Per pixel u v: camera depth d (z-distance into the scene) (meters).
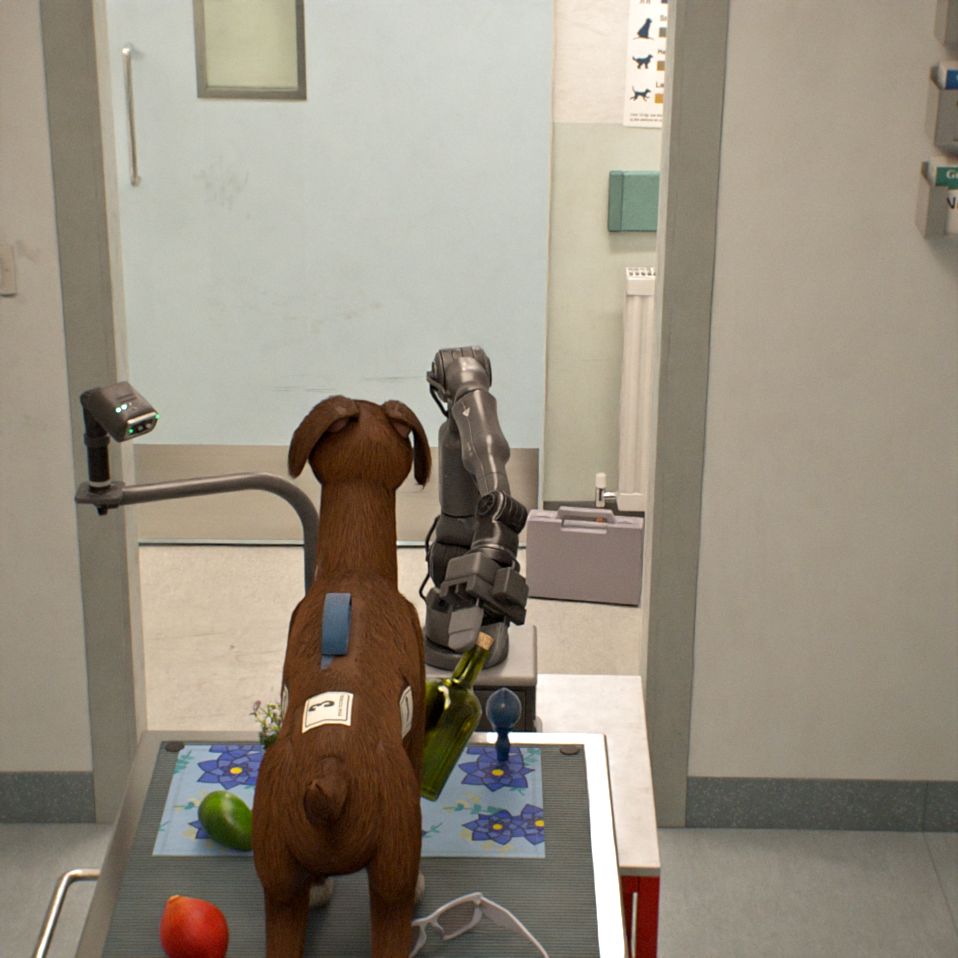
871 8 3.715
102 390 2.897
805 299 3.908
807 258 3.879
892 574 4.112
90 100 3.771
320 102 5.056
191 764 2.826
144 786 2.786
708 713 4.225
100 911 2.536
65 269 3.883
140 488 3.007
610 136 5.142
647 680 4.194
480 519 2.688
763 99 3.773
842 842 4.276
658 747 4.246
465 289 5.225
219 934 2.403
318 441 2.421
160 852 2.639
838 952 3.948
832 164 3.816
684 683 4.193
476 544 2.666
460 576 2.624
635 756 3.243
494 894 2.564
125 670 4.187
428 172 5.118
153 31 4.997
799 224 3.856
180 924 2.393
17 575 4.116
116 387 2.910
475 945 2.472
